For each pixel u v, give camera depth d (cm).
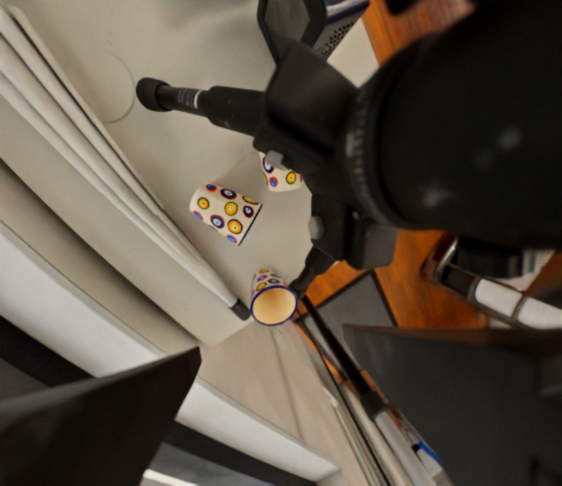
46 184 16.2
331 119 6.5
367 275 120.2
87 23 13.2
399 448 25.5
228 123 10.3
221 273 22.8
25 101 11.3
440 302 147.0
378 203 5.6
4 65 9.9
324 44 12.2
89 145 13.5
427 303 143.5
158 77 15.5
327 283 115.9
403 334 5.9
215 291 21.1
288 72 5.7
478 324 173.3
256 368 38.4
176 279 21.9
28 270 14.6
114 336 18.1
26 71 10.8
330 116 6.4
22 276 14.6
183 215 19.8
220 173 19.2
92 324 17.3
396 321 142.3
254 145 9.6
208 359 27.3
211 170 18.9
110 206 18.0
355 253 8.8
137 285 21.1
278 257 23.6
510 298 84.0
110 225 18.6
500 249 5.1
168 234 17.4
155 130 16.8
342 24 10.7
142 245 19.9
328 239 10.1
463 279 105.0
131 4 13.4
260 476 29.4
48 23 12.6
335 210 9.0
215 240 21.3
